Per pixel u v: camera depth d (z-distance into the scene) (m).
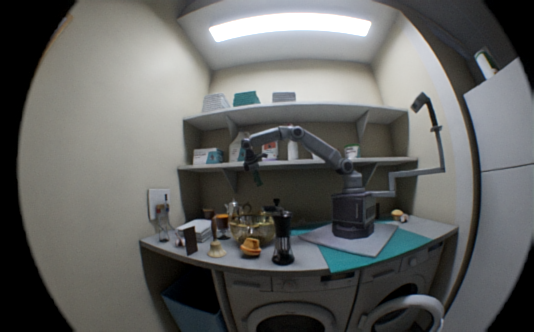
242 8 0.640
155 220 0.649
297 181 1.124
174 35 0.632
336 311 0.466
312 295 0.490
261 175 1.150
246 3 0.601
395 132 1.020
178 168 0.900
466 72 0.347
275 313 0.447
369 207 0.632
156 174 0.702
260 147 1.174
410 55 0.594
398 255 0.380
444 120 0.482
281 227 0.493
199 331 0.422
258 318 0.448
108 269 0.245
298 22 0.753
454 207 0.422
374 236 0.584
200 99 1.163
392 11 0.478
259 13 0.691
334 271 0.393
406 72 0.707
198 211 1.126
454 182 0.439
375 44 0.890
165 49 0.605
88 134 0.249
